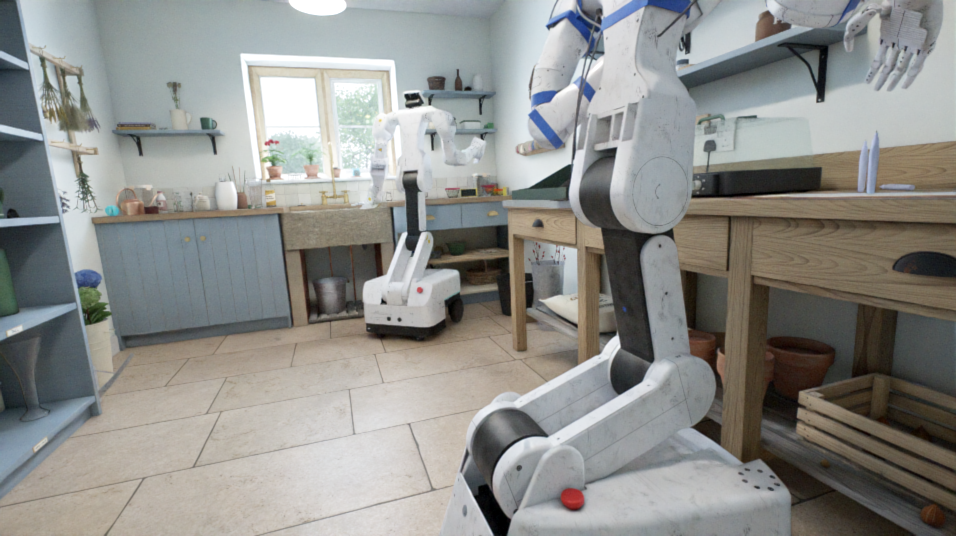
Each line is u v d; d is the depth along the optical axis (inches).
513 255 98.57
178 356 110.73
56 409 74.92
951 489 35.73
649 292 34.58
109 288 114.32
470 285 155.98
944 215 28.05
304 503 54.31
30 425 69.65
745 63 61.84
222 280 122.28
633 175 31.03
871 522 46.93
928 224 29.52
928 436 42.58
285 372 96.74
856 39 52.48
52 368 77.40
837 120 55.25
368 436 68.93
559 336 111.47
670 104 31.22
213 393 87.70
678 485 32.04
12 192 72.37
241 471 61.50
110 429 75.23
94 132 116.54
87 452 68.37
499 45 152.65
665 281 34.92
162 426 75.40
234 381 93.19
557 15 41.56
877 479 39.27
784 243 39.05
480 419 37.22
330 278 146.33
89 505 55.95
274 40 138.59
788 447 44.97
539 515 29.83
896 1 26.69
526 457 31.31
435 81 149.31
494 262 171.48
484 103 162.32
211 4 132.17
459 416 73.75
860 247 33.46
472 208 141.95
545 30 121.76
